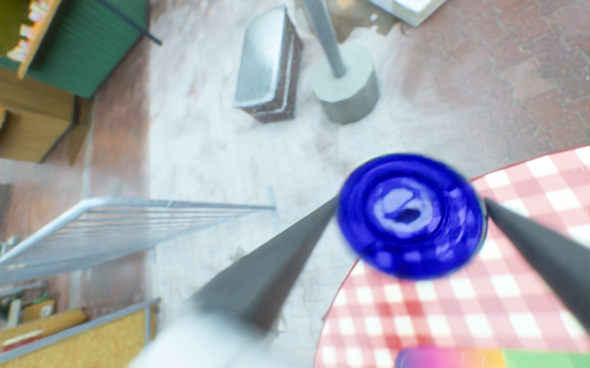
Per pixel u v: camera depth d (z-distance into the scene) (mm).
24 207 6185
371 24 1410
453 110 1090
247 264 79
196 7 2728
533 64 960
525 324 170
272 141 1689
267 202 1613
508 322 175
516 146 944
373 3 1429
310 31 1675
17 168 8027
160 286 2135
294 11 1803
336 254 1277
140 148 2890
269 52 1379
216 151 2032
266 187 1641
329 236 1317
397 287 219
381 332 220
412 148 1159
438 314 199
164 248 2210
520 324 171
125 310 1818
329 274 1279
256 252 87
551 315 164
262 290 65
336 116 1301
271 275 71
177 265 2050
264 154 1708
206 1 2620
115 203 656
